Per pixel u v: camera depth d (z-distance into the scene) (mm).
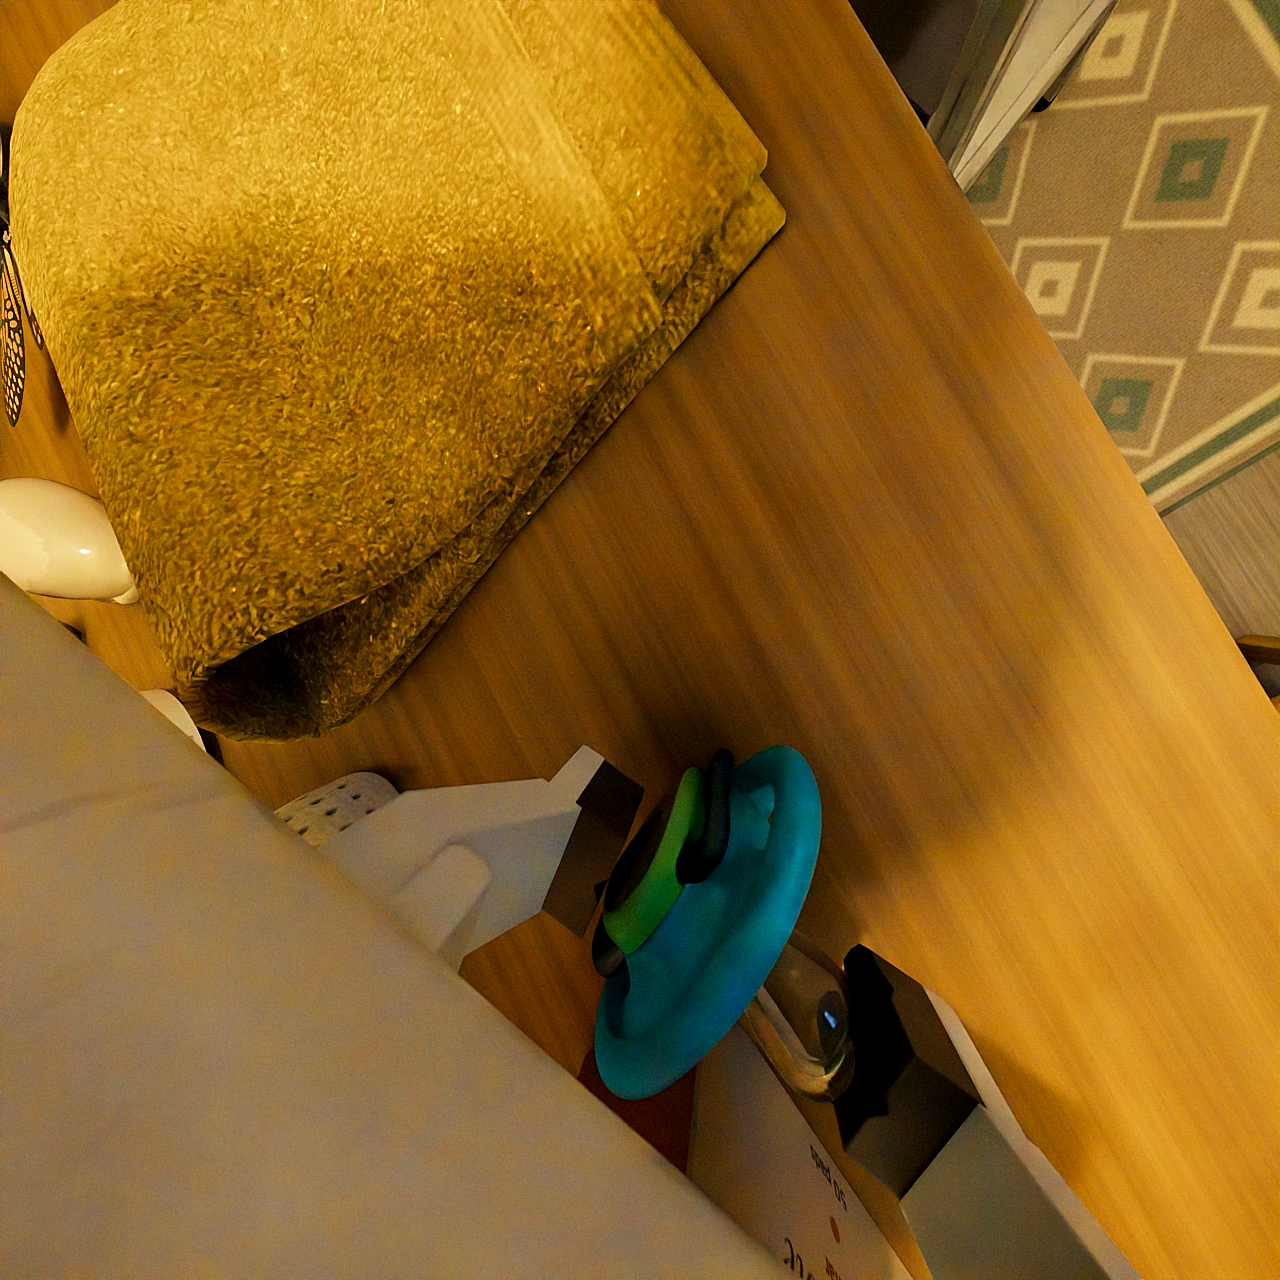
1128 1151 66
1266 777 55
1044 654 61
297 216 82
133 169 78
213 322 80
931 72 464
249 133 80
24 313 148
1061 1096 68
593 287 66
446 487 80
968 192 649
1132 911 62
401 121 74
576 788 56
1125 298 606
